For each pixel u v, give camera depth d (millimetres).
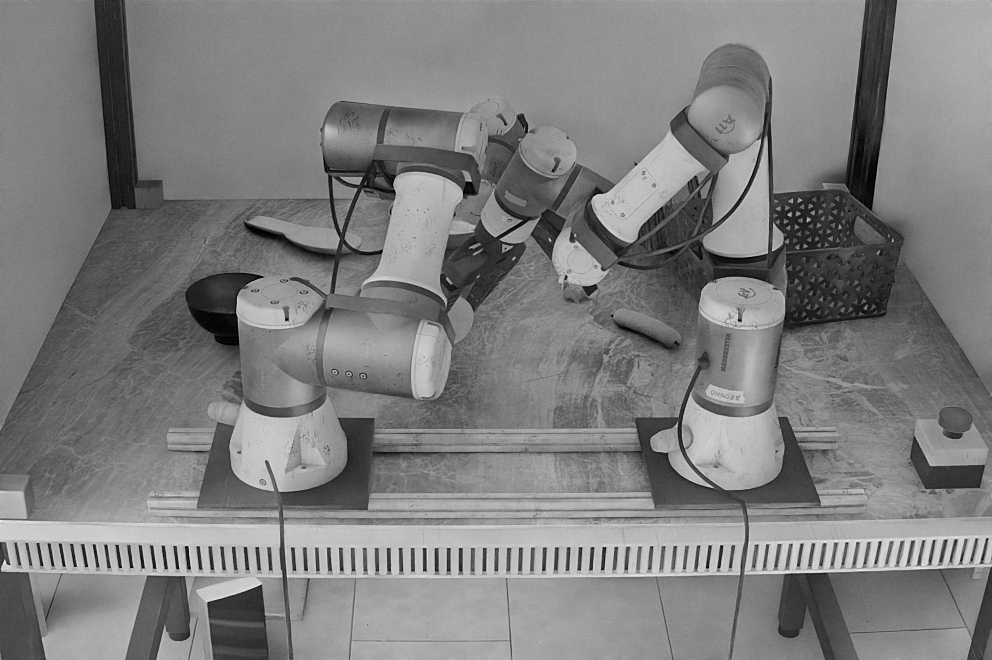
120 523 1519
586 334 1922
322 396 1535
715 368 1513
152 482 1589
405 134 1544
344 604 2795
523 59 2225
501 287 2044
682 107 2269
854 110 2270
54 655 2623
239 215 2260
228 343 1875
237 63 2212
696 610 2794
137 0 2158
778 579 2884
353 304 1469
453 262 1711
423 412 1736
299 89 2236
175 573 1513
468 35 2204
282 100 2243
